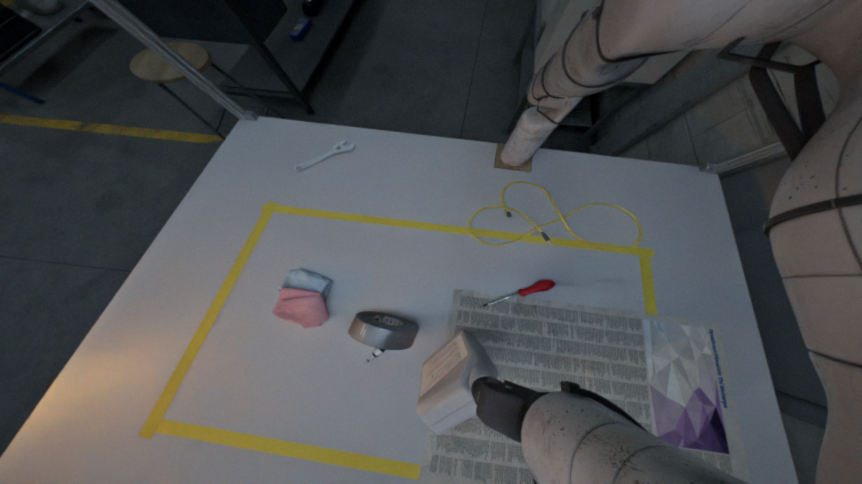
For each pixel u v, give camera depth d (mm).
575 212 681
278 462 466
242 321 559
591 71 211
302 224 652
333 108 1810
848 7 95
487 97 1883
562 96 339
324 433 484
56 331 1214
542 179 721
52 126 1697
